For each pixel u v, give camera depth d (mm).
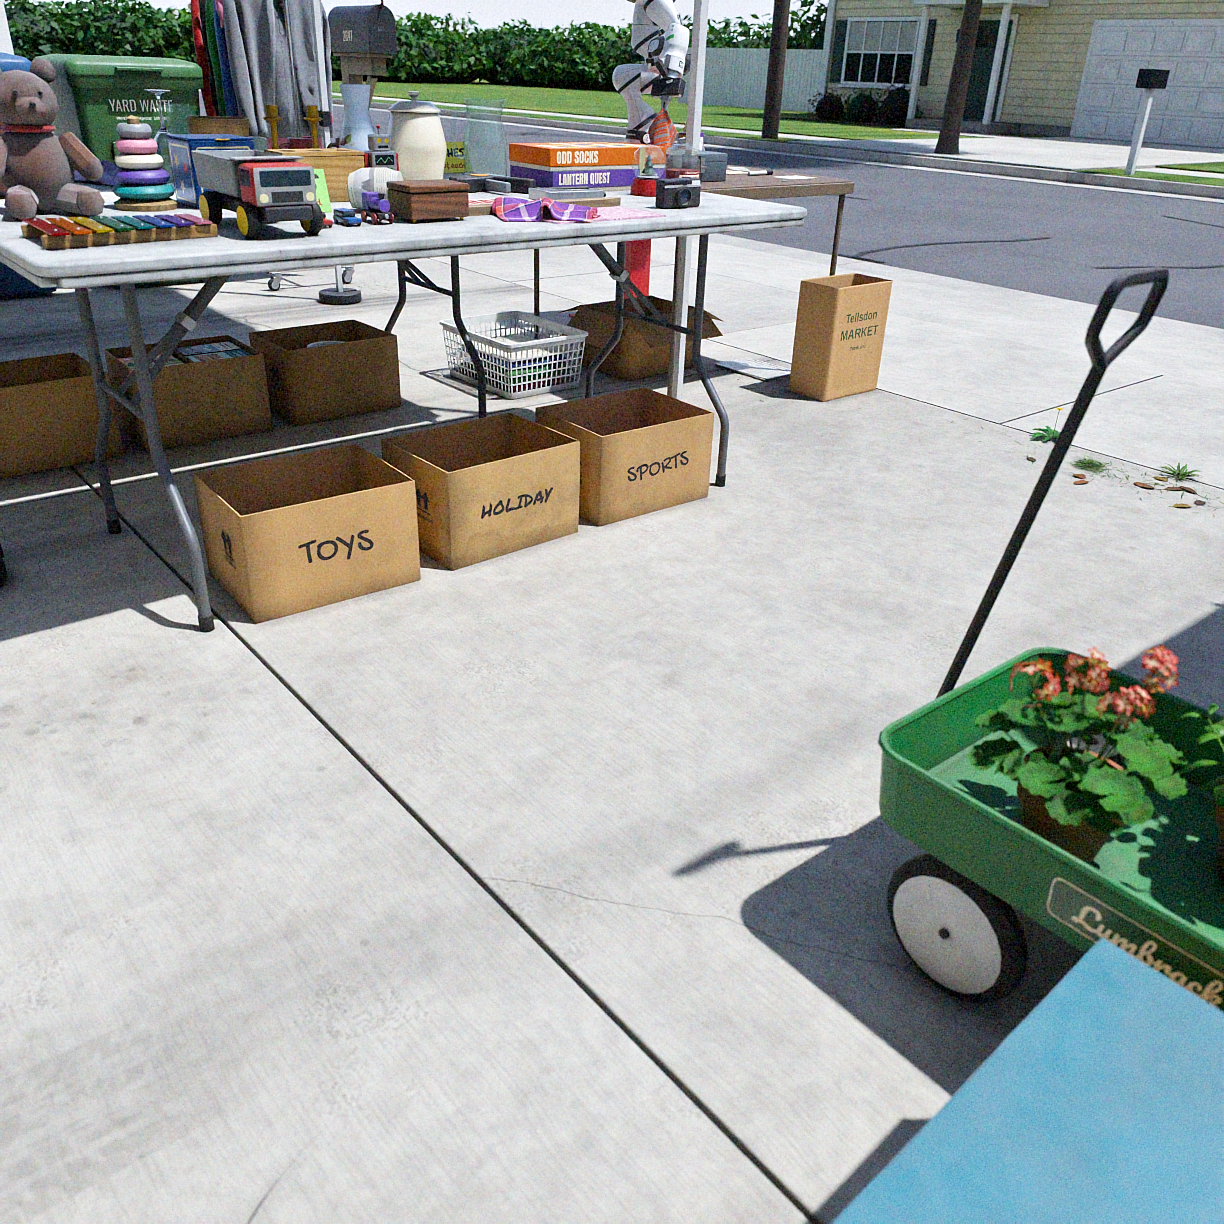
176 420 3056
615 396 2898
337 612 2199
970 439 3417
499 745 1791
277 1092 1177
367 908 1436
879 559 2539
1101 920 1100
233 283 5301
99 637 2071
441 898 1458
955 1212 818
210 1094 1171
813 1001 1319
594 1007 1299
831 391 3752
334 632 2122
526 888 1482
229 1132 1131
